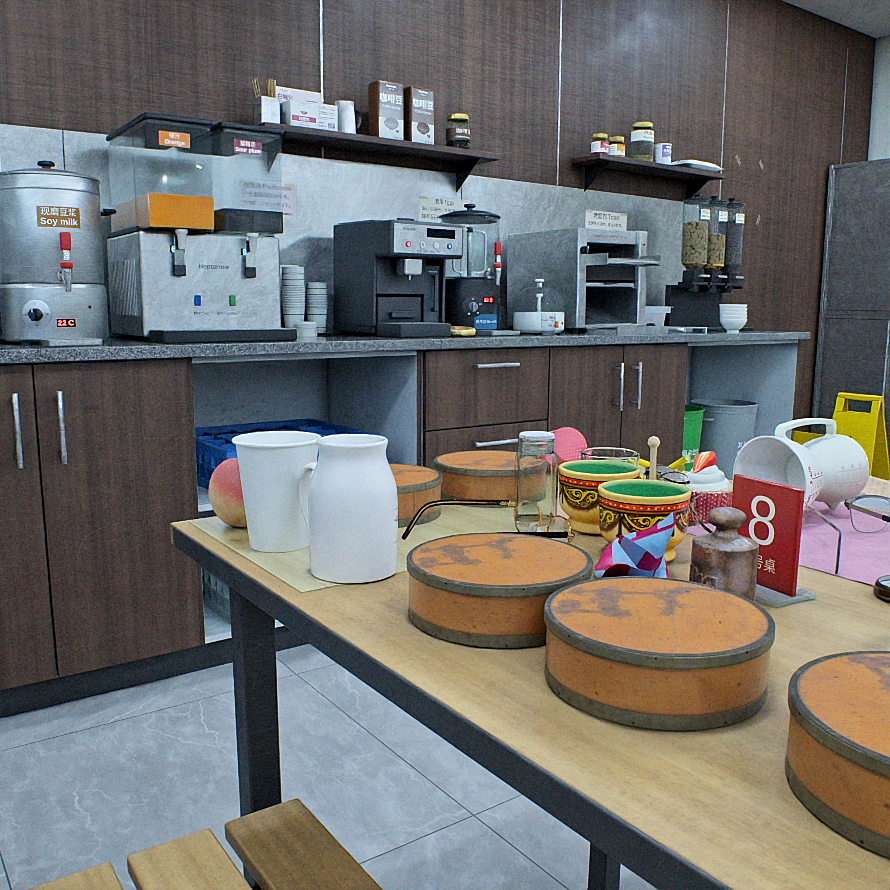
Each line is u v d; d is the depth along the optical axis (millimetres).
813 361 4840
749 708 504
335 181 2916
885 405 4535
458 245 2686
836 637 631
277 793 991
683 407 3243
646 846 392
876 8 4294
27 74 2323
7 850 1524
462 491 1042
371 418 2765
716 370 4040
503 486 1031
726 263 3780
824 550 850
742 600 573
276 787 989
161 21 2511
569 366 2859
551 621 535
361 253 2688
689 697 486
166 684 2225
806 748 412
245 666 944
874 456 3836
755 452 994
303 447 827
